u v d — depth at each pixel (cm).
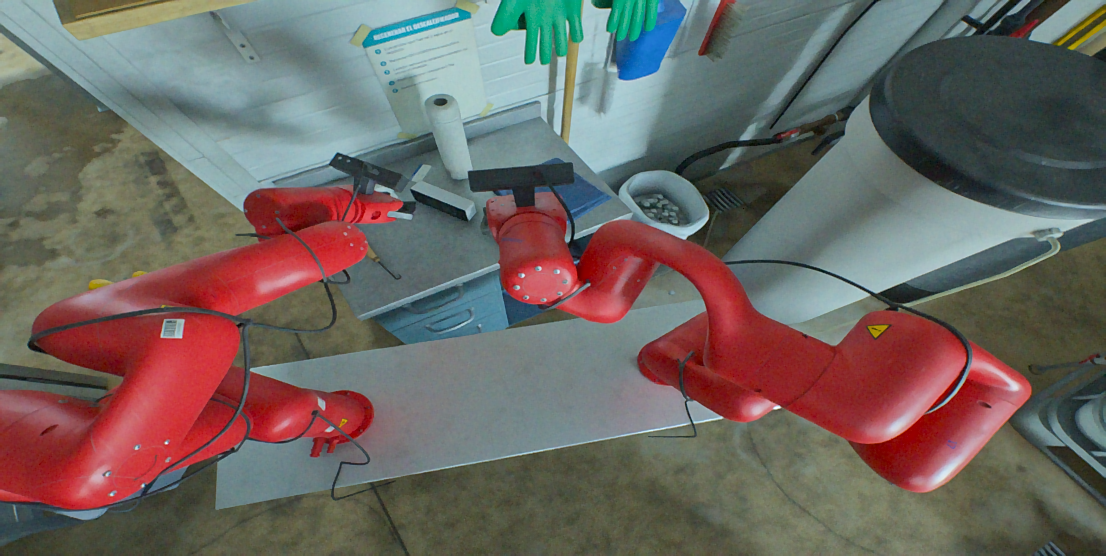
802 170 221.5
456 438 88.8
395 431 89.1
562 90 116.1
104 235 196.6
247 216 59.4
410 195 106.8
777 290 156.7
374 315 95.7
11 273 187.4
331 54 80.8
